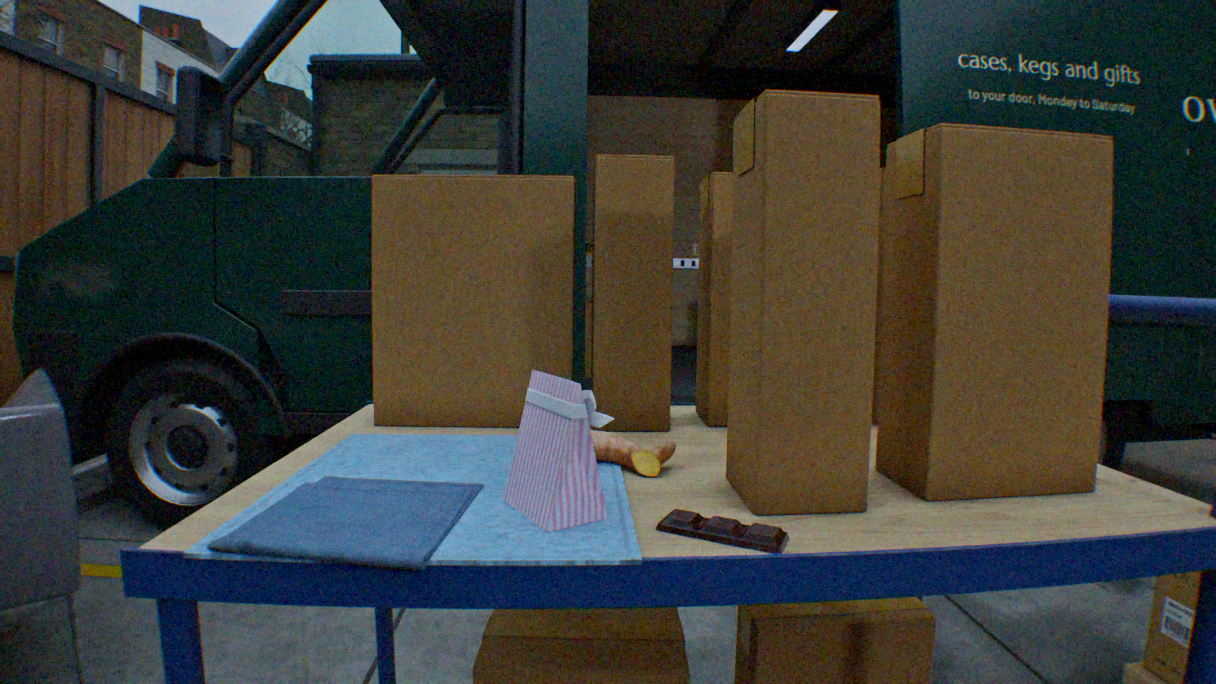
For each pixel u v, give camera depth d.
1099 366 0.549
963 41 2.139
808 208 0.504
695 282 4.144
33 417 1.183
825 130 0.501
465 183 0.797
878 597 0.438
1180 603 1.157
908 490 0.577
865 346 0.513
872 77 3.997
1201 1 2.329
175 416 2.226
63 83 2.740
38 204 2.632
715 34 3.395
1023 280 0.539
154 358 2.598
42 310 2.130
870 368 0.515
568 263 0.806
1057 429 0.550
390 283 0.802
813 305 0.509
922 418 0.554
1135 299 0.636
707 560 0.430
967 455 0.545
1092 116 2.163
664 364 0.799
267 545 0.410
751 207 0.535
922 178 0.554
